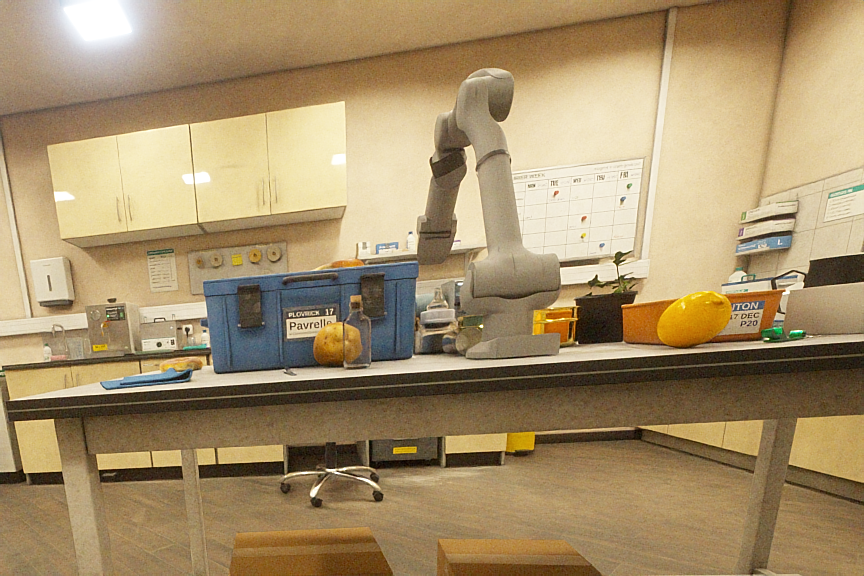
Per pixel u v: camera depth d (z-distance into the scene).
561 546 1.075
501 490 2.737
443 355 0.904
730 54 3.014
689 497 2.411
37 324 3.928
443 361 0.728
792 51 2.927
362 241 3.533
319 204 3.219
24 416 0.644
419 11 2.829
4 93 3.331
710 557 1.812
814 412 0.569
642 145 3.184
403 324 0.853
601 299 0.870
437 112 3.281
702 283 3.332
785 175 3.001
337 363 0.800
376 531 2.304
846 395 0.561
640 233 3.306
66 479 0.703
